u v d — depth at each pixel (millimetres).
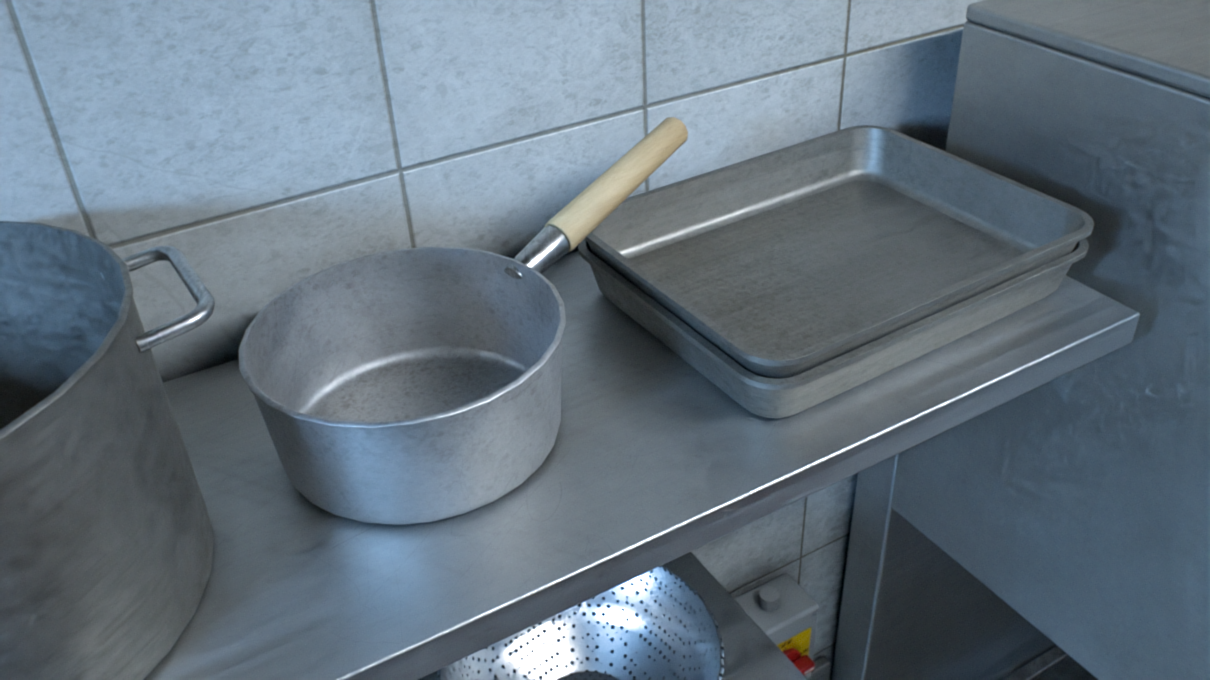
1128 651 873
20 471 393
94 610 441
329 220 700
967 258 739
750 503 574
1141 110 707
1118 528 841
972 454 970
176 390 675
